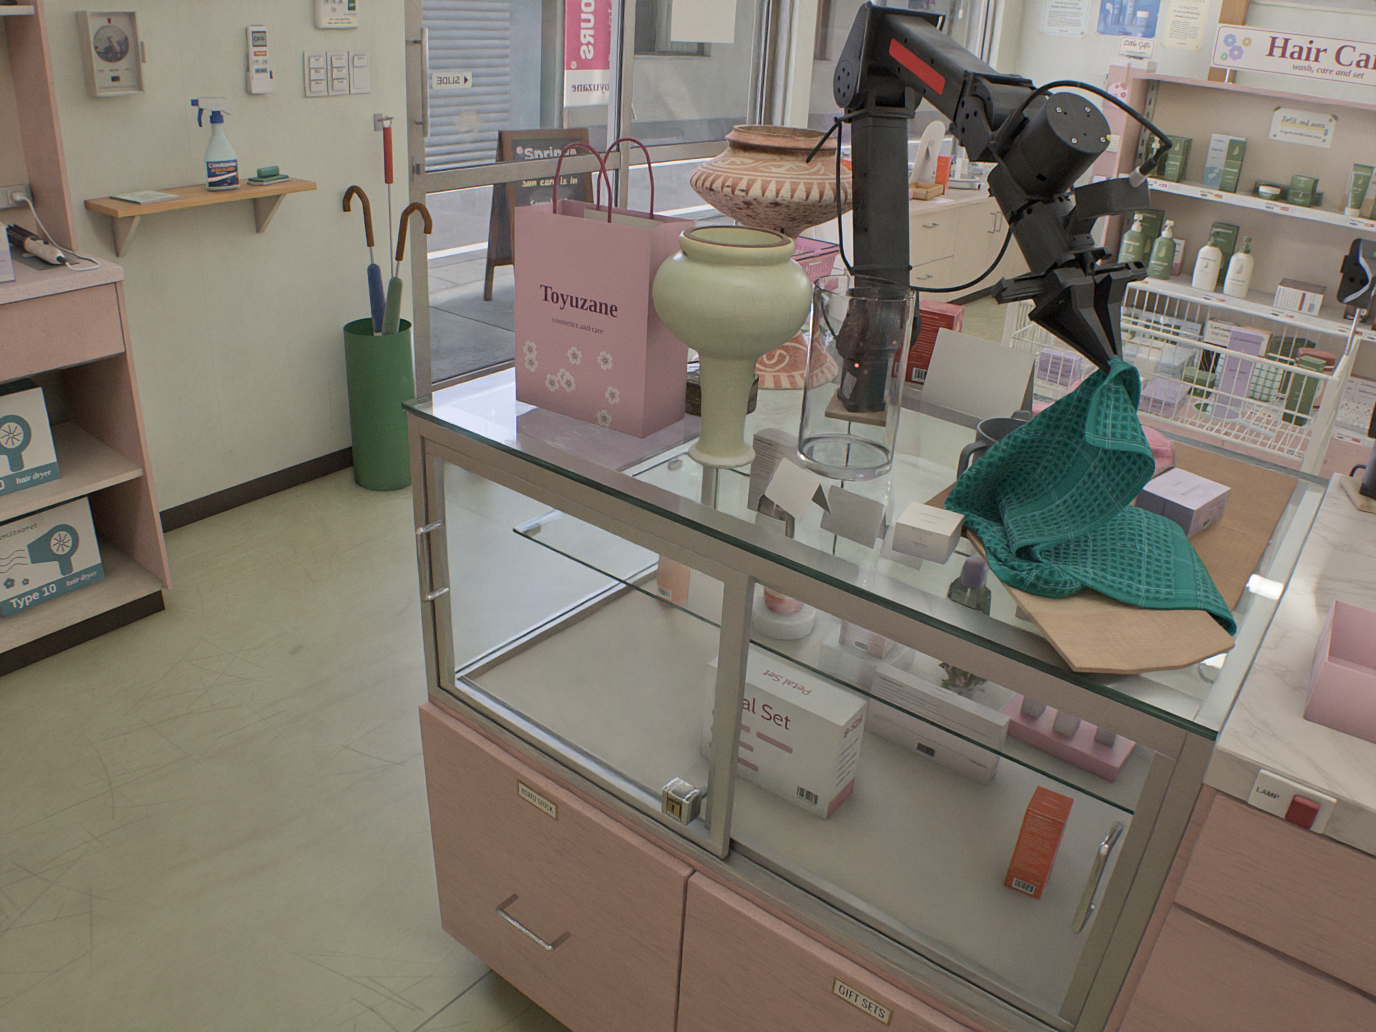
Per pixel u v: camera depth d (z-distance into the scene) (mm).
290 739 2016
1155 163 736
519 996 1512
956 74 908
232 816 1806
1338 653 772
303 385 2982
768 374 1274
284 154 2688
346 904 1647
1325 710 690
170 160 2440
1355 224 3119
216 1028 1408
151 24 2287
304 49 2627
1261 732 686
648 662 1425
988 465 907
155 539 2286
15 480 2057
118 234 2366
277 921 1600
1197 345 2139
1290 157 3361
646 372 1074
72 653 2213
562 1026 1469
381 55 2821
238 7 2442
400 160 2996
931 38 974
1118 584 830
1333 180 3298
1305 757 661
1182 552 862
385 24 2795
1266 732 686
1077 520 849
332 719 2085
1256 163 3438
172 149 2434
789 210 1163
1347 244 3334
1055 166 802
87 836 1722
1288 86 5333
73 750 1923
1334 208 3311
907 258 1120
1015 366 1195
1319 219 3184
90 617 2209
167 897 1620
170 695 2109
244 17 2464
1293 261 3464
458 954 1576
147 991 1451
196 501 2800
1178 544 872
